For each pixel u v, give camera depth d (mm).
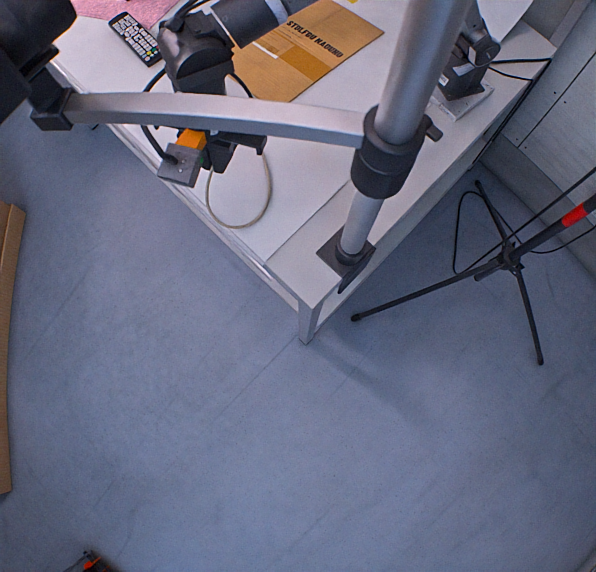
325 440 1241
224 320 1315
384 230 648
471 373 1289
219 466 1217
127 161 1433
